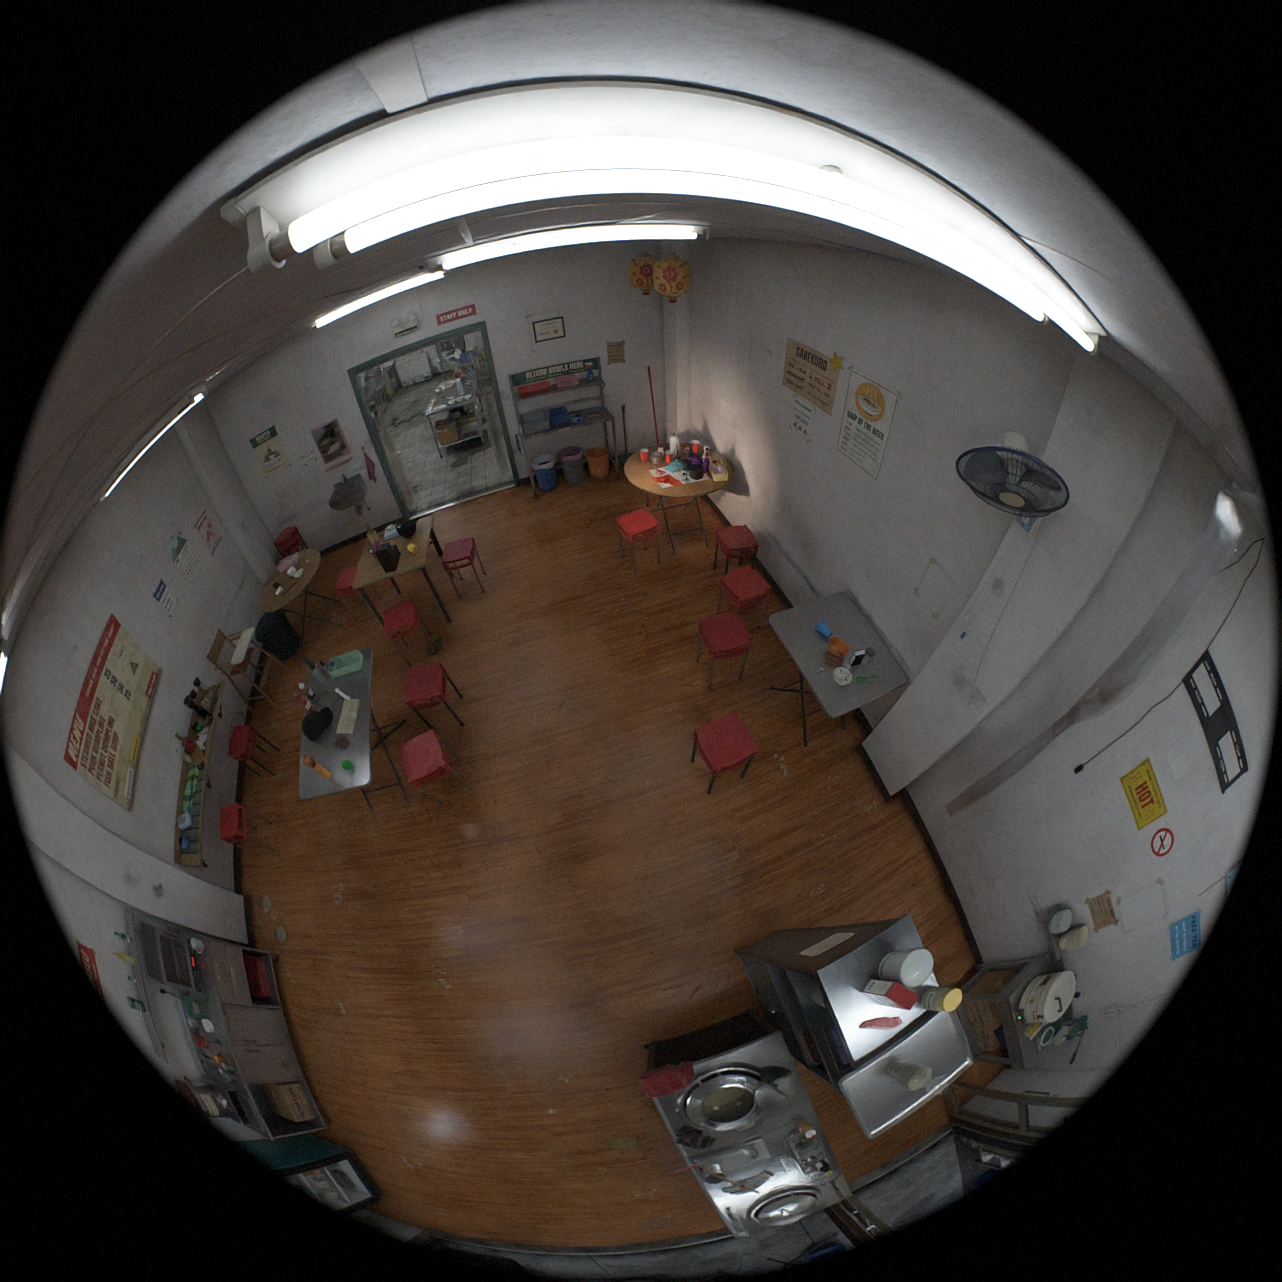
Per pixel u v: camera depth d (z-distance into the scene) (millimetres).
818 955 1023
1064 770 1137
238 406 2651
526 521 4580
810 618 2582
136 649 1527
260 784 2655
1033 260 166
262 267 102
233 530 3099
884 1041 627
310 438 3467
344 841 2436
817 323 1950
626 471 3687
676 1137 829
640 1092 1422
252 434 3001
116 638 1278
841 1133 956
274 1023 1139
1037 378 843
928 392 1463
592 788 2744
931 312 1179
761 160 142
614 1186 834
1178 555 439
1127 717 772
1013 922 1335
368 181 104
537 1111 1293
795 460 2811
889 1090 484
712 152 137
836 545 2689
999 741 1586
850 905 2098
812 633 2509
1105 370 456
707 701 3110
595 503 4705
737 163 145
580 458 4742
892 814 2436
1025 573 1176
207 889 1513
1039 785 1298
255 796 2575
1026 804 1382
